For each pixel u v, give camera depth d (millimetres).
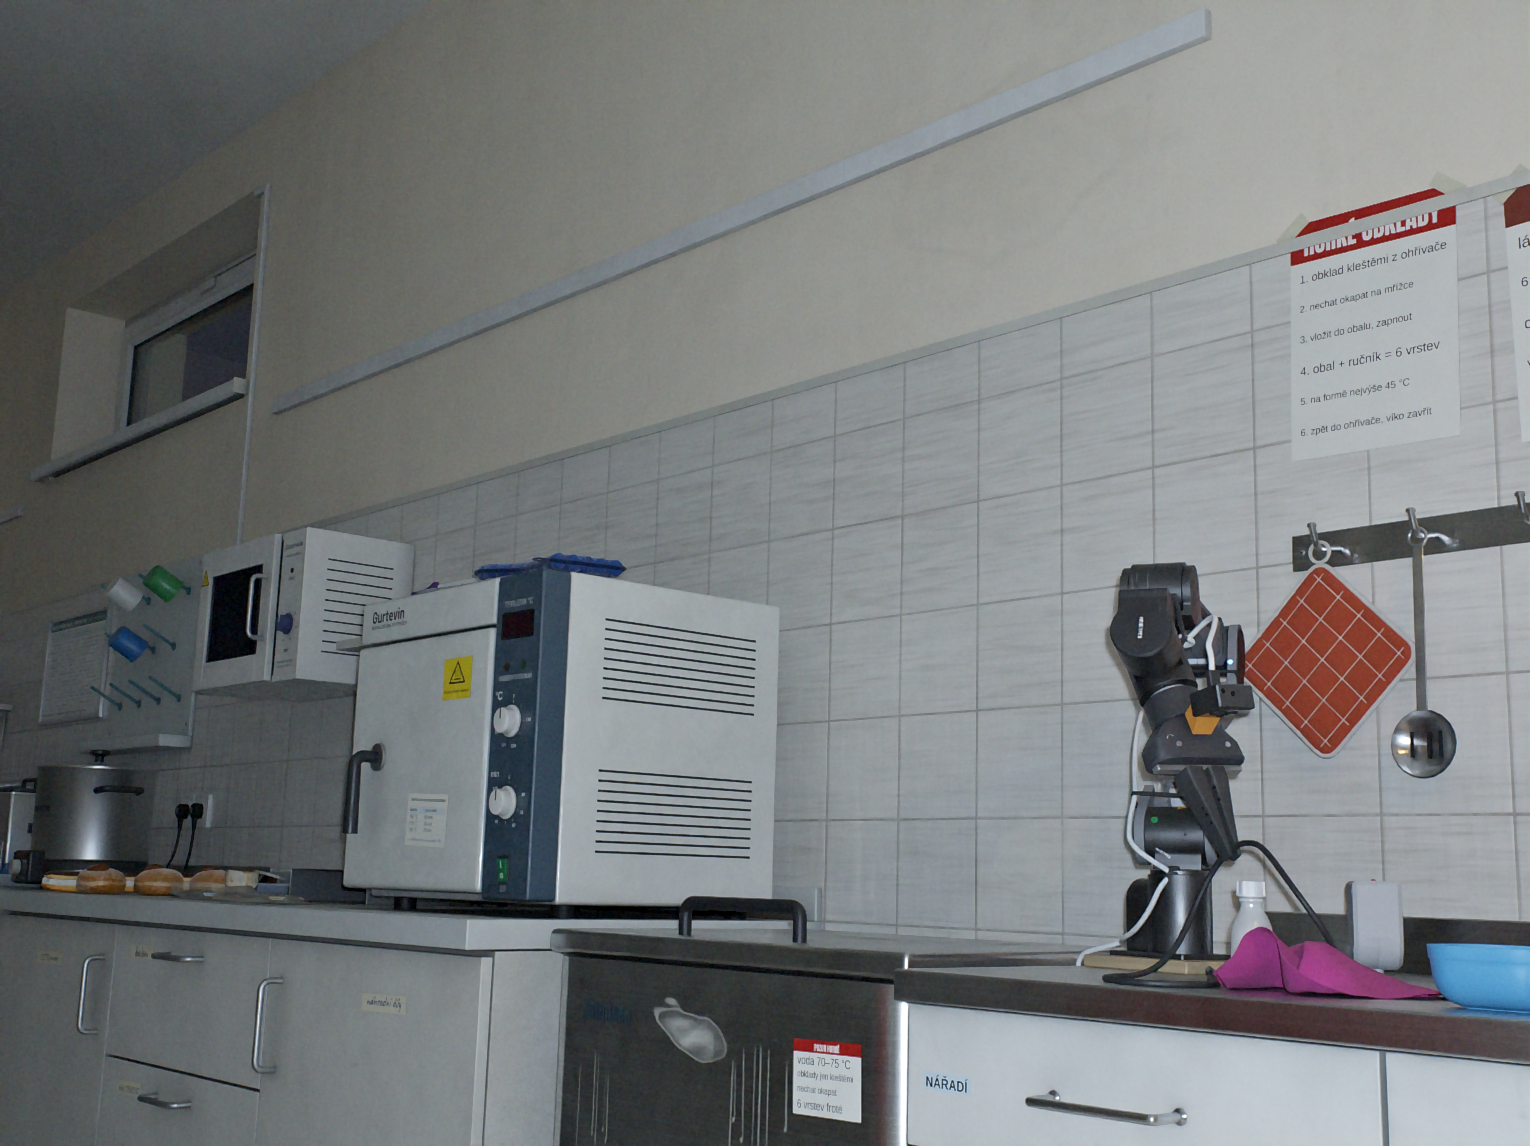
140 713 4577
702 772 2463
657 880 2387
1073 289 2362
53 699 5102
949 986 1549
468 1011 2166
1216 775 1618
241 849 4045
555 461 3273
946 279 2550
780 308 2831
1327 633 1947
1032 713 2312
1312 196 2097
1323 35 2118
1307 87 2125
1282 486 2071
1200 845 1725
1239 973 1395
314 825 3792
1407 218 1993
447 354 3641
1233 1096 1342
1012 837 2308
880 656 2543
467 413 3545
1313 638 1959
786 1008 1806
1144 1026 1414
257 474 4271
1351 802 1948
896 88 2692
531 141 3502
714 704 2493
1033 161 2451
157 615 4585
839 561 2639
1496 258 1909
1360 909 1629
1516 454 1861
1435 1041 1209
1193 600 1700
